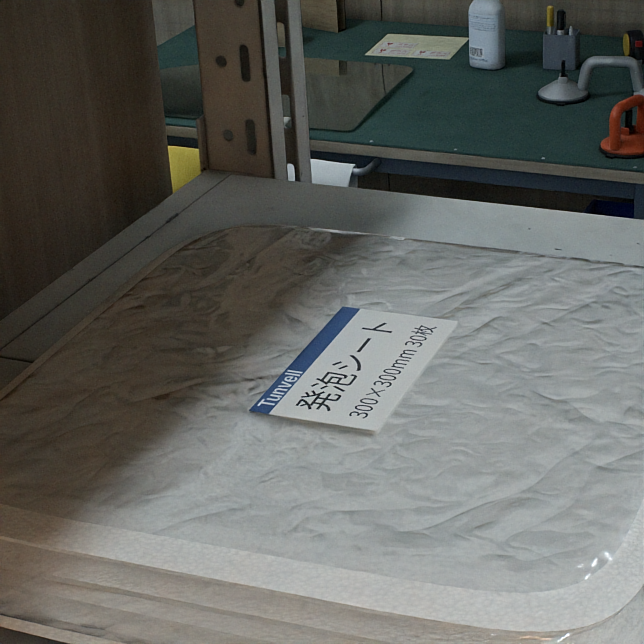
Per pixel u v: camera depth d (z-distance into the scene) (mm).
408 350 683
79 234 1043
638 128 3277
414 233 947
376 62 3890
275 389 658
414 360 674
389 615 535
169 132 3573
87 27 1018
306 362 678
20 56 956
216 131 1048
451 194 4386
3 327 862
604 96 3572
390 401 644
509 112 3509
